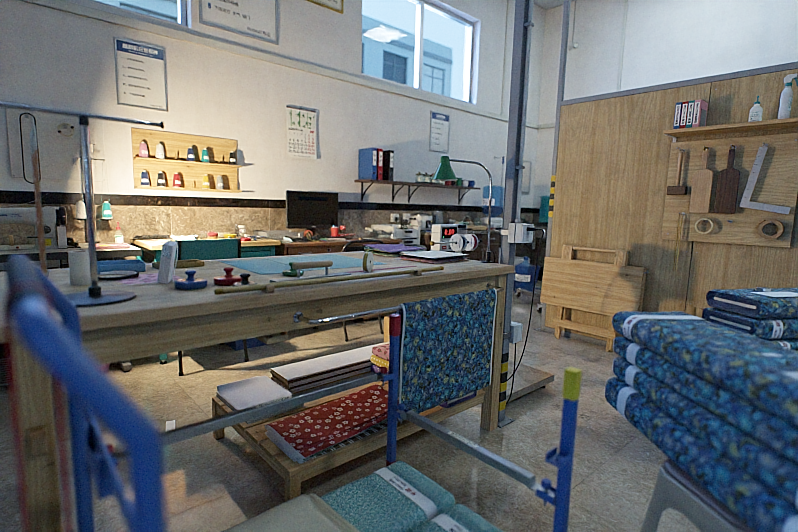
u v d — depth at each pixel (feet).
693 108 9.211
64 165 9.652
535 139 21.556
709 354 3.248
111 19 9.867
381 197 15.653
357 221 15.005
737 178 8.983
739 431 3.021
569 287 11.799
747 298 5.442
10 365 1.531
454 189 18.126
